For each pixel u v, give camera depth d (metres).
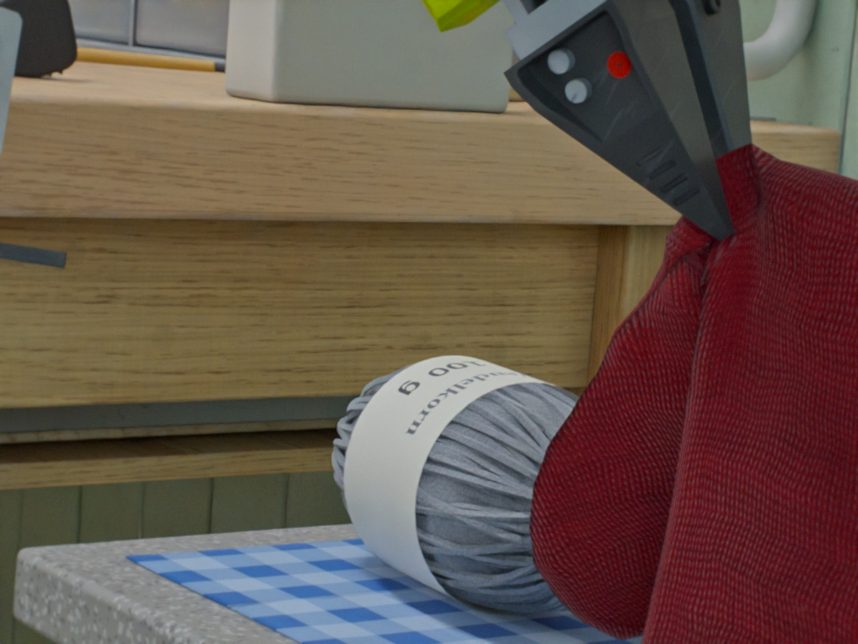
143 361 1.115
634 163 0.582
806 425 0.565
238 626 0.826
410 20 1.112
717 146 0.599
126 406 1.180
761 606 0.573
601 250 1.257
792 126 1.254
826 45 1.270
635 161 0.582
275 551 0.934
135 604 0.845
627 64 0.573
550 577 0.643
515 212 1.150
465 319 1.215
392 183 1.108
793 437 0.568
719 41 0.602
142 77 1.234
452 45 1.127
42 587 0.895
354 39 1.097
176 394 1.128
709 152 0.586
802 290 0.567
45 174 1.009
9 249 0.391
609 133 0.580
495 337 1.228
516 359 1.237
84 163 1.019
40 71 1.126
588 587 0.642
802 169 0.580
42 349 1.085
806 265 0.567
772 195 0.579
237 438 1.242
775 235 0.576
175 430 1.204
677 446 0.611
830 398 0.560
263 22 1.082
